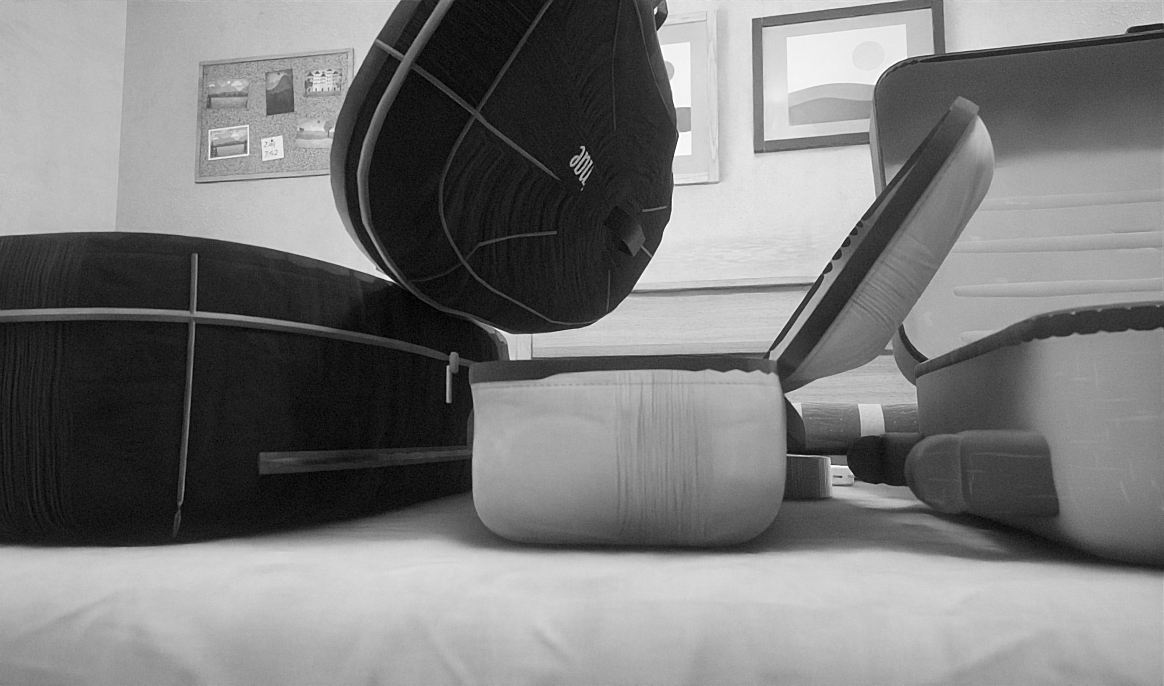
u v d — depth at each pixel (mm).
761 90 2452
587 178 746
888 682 362
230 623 430
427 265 628
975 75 957
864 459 723
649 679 381
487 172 586
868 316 456
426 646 407
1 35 2486
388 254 603
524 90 557
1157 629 355
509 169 613
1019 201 943
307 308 590
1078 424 420
